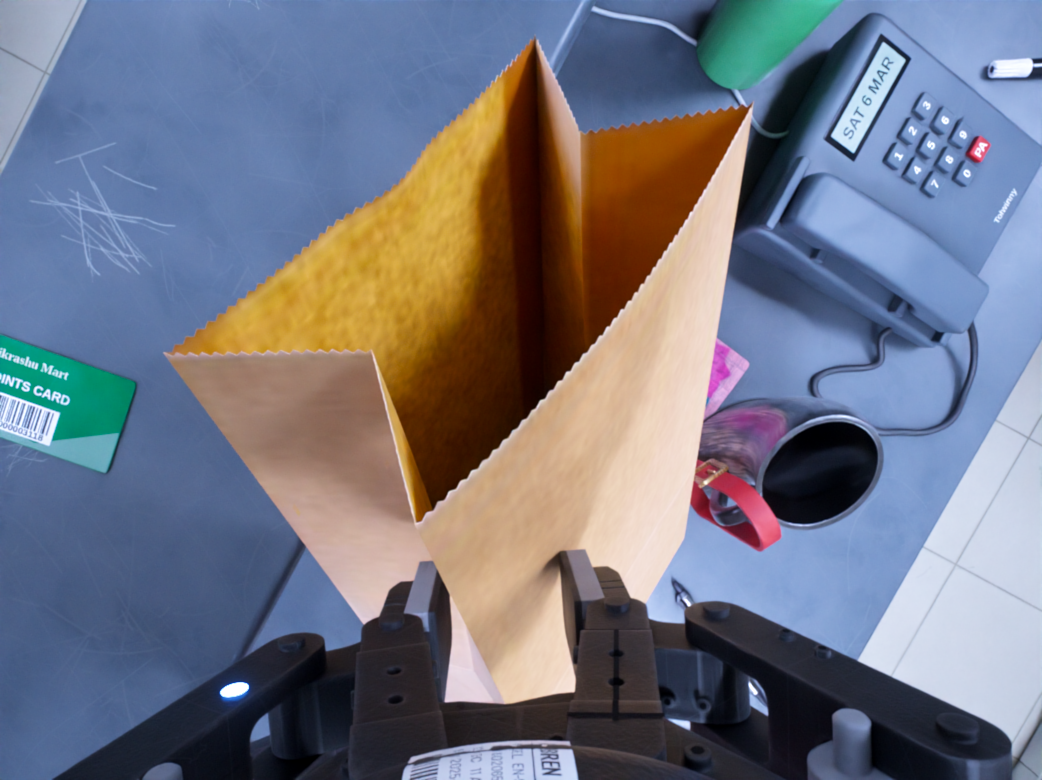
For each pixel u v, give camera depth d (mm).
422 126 399
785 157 574
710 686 137
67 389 403
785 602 656
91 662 414
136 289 402
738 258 638
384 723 96
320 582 651
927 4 628
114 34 394
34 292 402
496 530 147
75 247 400
